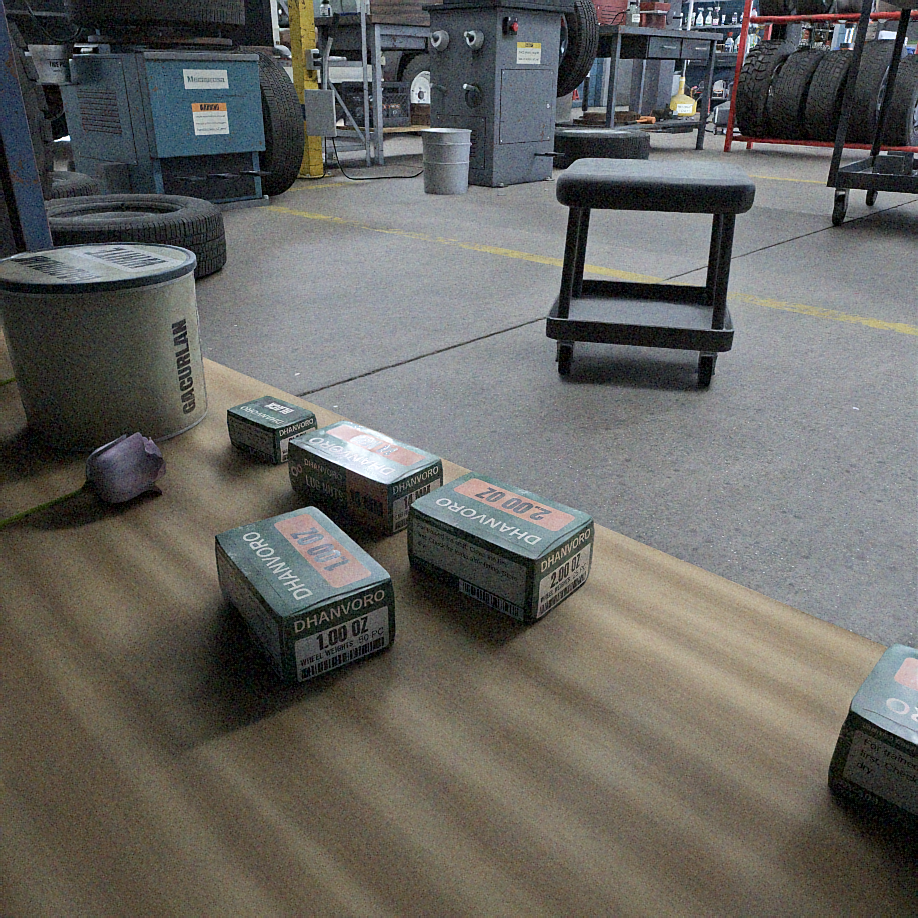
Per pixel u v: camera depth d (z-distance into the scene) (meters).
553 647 0.534
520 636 0.544
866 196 3.846
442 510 0.589
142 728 0.465
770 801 0.423
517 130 4.383
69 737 0.458
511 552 0.541
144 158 3.315
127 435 0.800
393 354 1.782
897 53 3.676
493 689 0.497
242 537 0.552
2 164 1.230
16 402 0.916
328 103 4.056
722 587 0.599
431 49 4.368
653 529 1.108
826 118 5.895
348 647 0.507
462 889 0.376
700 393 1.583
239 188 3.604
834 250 2.892
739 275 2.517
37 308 0.733
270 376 1.647
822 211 3.721
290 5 4.355
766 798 0.424
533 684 0.502
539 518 0.580
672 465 1.290
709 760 0.448
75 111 3.599
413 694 0.493
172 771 0.437
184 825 0.406
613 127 5.734
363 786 0.429
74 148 3.725
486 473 1.258
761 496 1.198
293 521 0.573
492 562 0.555
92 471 0.683
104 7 3.066
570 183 1.469
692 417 1.472
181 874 0.381
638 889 0.376
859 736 0.406
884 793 0.407
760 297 2.271
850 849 0.397
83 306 0.734
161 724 0.468
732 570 1.019
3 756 0.445
